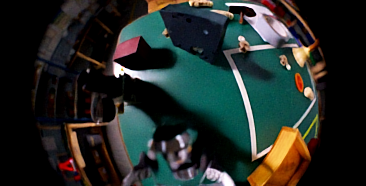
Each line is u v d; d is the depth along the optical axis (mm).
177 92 166
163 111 165
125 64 182
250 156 113
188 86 163
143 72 189
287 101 106
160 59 185
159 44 194
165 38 194
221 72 155
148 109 172
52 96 353
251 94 136
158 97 172
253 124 125
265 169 74
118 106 126
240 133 129
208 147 138
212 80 156
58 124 426
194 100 157
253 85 137
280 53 123
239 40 154
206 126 145
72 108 726
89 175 542
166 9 88
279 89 118
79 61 1044
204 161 86
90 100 1095
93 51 1365
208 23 76
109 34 1626
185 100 160
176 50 181
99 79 85
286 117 101
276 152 77
